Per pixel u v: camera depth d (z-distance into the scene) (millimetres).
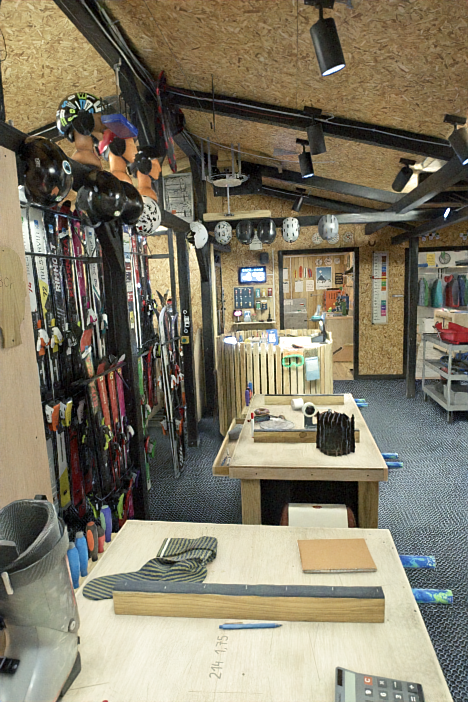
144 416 3117
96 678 816
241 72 2774
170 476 3872
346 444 2099
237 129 3959
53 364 2327
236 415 4382
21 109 3120
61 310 2431
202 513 3222
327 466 1948
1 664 695
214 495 3483
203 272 5228
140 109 3020
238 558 1173
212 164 5125
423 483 3528
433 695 752
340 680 766
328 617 932
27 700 671
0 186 1496
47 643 726
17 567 654
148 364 3870
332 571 1096
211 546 1188
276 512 2124
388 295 7007
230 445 2421
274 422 2569
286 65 2545
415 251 5723
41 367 2214
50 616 709
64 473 2445
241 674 815
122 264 2671
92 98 2180
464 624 2065
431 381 6950
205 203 5197
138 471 2820
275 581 1075
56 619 726
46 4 2236
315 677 802
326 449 2075
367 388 6677
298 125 3192
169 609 965
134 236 3613
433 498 3278
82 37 2577
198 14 2208
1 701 661
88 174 2140
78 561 1071
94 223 2421
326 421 2053
